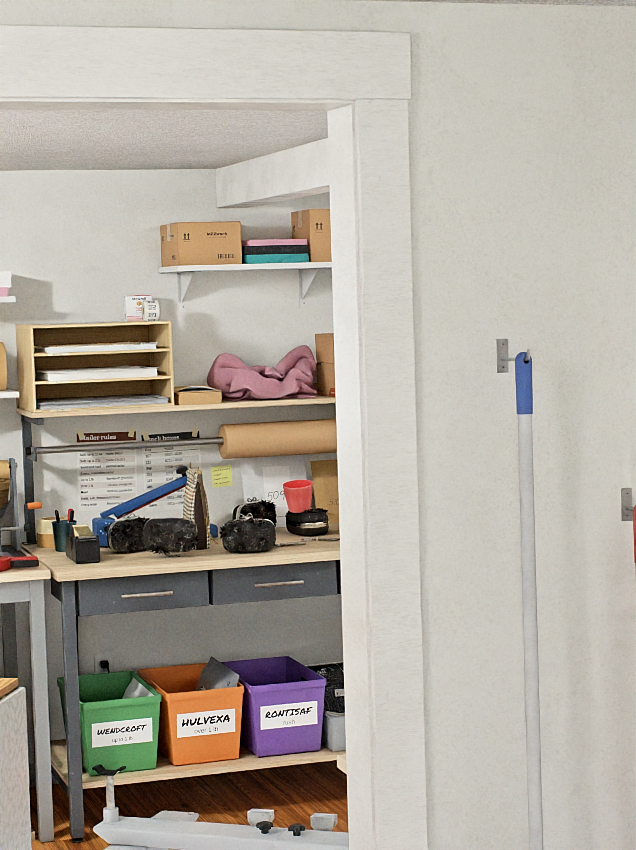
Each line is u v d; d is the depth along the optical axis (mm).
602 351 3077
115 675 6433
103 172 6541
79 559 5942
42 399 6375
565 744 3099
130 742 6029
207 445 6721
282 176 5898
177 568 5907
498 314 3014
